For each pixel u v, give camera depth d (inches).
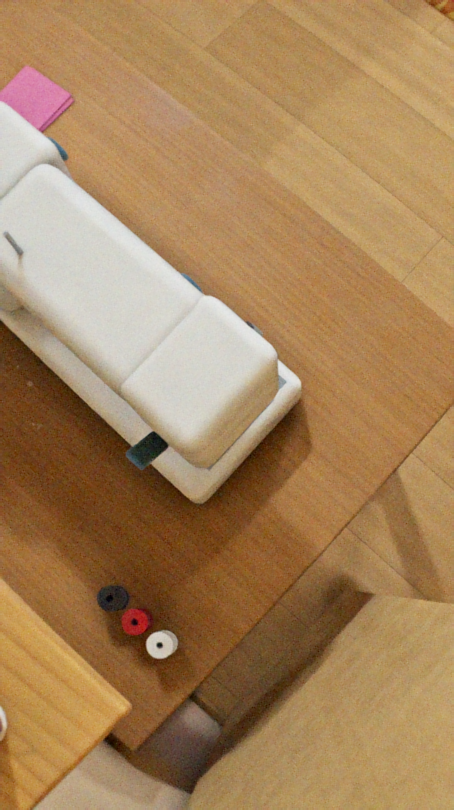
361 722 19.98
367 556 67.93
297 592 67.52
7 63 44.37
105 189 42.77
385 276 41.65
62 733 16.97
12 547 39.60
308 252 41.94
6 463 40.33
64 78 44.06
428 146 74.23
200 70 76.04
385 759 15.20
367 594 46.33
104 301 29.95
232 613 38.89
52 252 30.33
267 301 41.52
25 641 17.34
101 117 43.54
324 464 40.06
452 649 17.98
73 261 30.25
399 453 40.08
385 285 41.56
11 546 39.61
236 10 77.24
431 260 72.27
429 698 16.22
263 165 74.12
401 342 41.04
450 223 72.86
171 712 38.11
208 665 38.47
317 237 42.07
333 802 15.68
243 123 74.92
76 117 43.58
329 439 40.26
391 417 40.40
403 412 40.43
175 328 29.81
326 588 67.53
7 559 39.50
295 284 41.65
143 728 37.96
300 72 75.81
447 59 75.90
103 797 32.25
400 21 76.75
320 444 40.23
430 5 77.09
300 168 74.01
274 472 40.03
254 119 74.98
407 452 40.09
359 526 68.37
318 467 40.04
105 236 30.40
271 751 28.76
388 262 72.30
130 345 29.65
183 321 29.84
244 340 29.62
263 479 39.99
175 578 39.23
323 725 24.26
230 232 42.20
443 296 71.68
